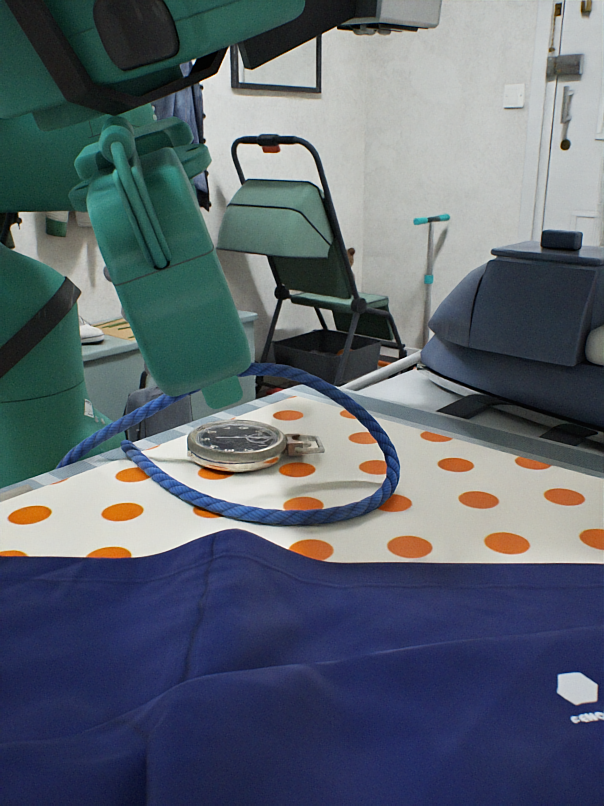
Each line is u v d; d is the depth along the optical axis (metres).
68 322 0.618
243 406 0.481
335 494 0.358
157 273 0.256
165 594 0.270
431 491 0.361
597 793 0.178
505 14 2.975
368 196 3.590
